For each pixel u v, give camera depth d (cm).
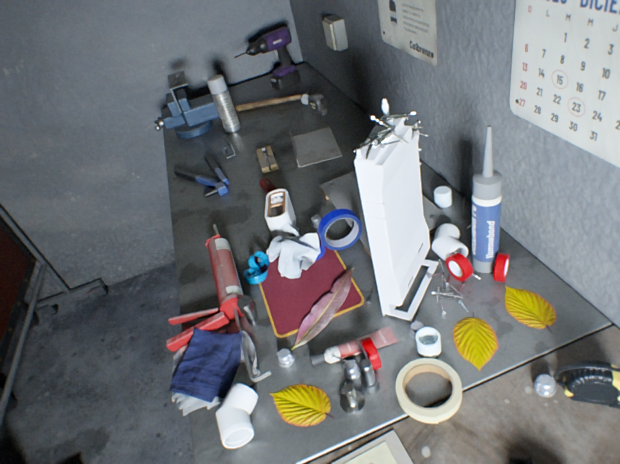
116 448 176.6
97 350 220.1
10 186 211.6
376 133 63.7
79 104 201.8
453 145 106.0
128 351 215.4
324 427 70.7
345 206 112.1
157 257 258.4
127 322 231.3
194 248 115.2
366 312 87.1
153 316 230.8
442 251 90.7
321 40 179.3
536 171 80.2
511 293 83.3
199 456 71.3
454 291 86.7
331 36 148.5
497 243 84.6
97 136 211.6
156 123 169.3
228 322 92.5
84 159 215.5
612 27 55.7
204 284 103.4
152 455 171.2
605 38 57.2
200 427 75.2
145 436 178.0
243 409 71.7
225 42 207.0
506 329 77.8
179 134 171.3
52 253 236.6
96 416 190.2
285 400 75.6
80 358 218.3
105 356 215.9
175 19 195.5
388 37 118.0
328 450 68.0
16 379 216.3
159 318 228.7
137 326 227.5
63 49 188.5
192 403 78.3
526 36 70.1
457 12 85.6
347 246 101.9
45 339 234.0
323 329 86.0
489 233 82.2
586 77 62.1
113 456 174.2
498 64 79.5
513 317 79.4
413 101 118.2
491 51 80.1
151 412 186.1
